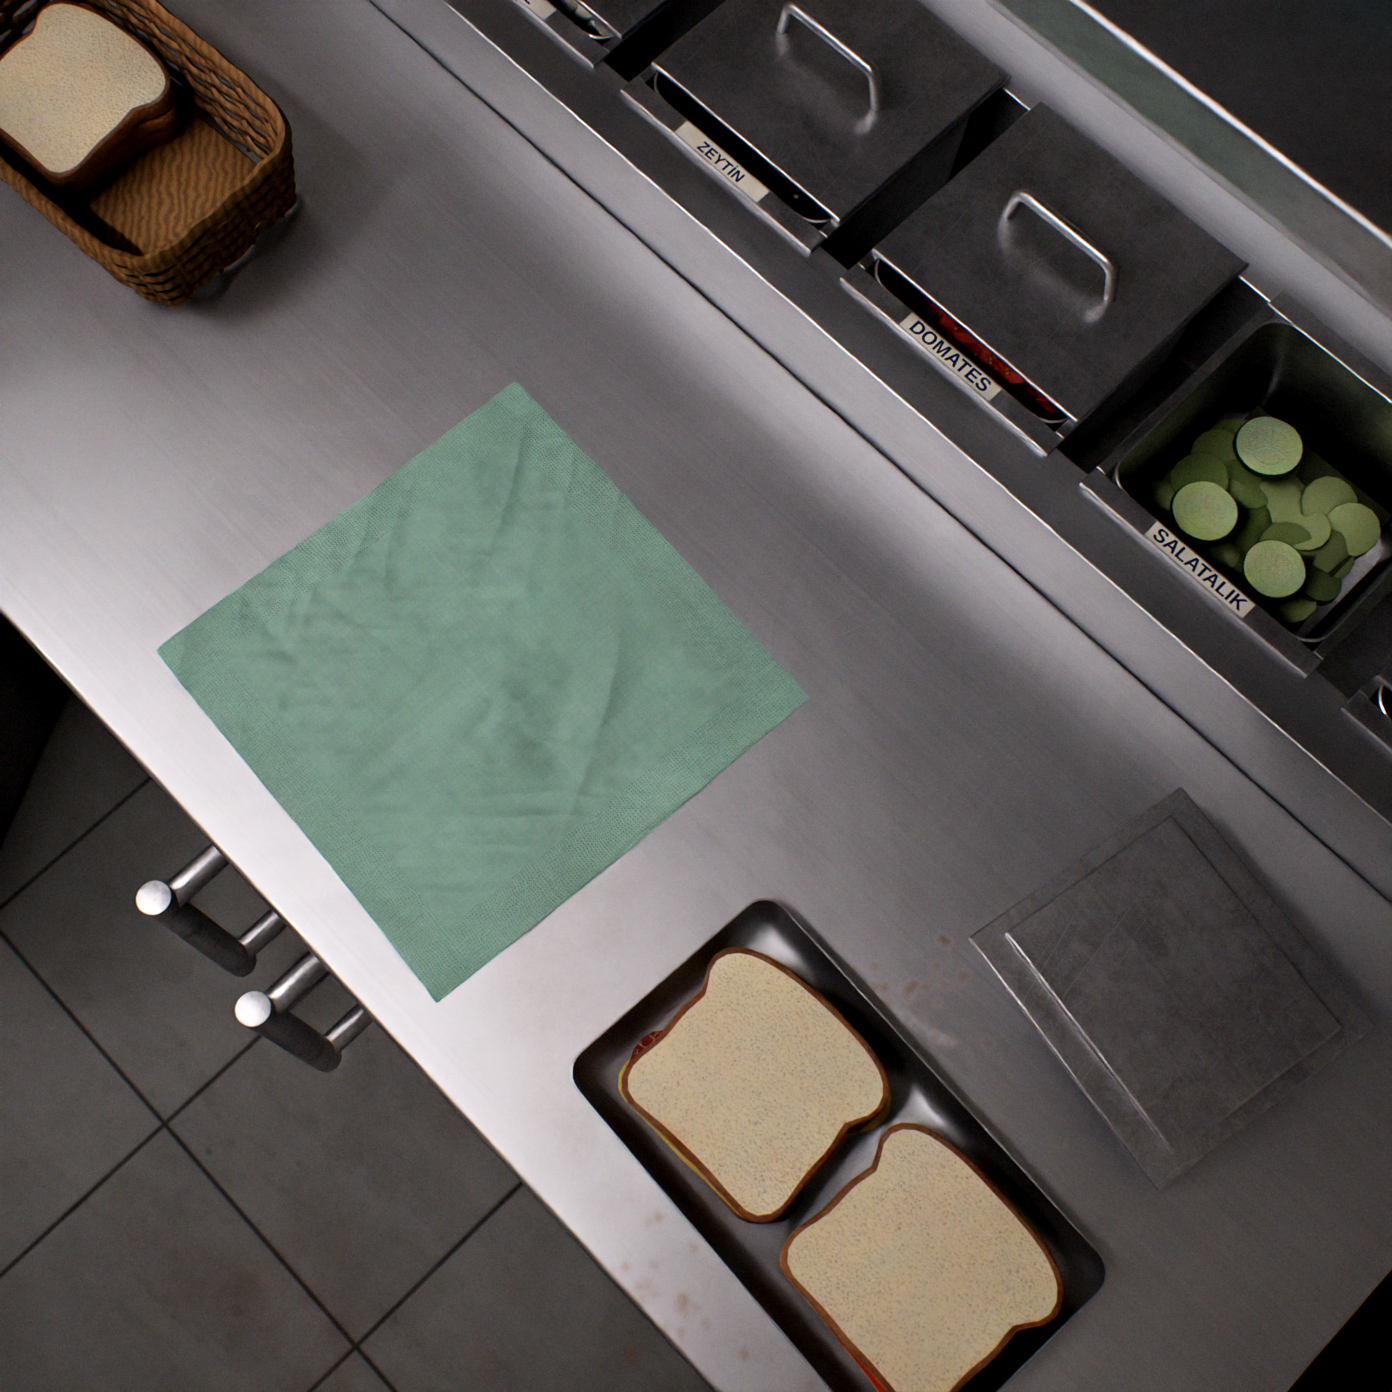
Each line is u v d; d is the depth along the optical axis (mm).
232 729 1058
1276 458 1064
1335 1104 979
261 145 1163
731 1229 961
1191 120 646
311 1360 1790
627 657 1068
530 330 1143
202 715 1062
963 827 1033
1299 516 1073
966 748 1048
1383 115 631
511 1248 1822
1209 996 959
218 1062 1888
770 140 1089
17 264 1165
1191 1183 966
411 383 1132
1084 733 1050
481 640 1073
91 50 1165
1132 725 1051
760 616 1077
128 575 1092
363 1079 1880
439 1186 1843
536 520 1098
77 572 1093
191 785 1048
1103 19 646
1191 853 984
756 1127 942
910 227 1067
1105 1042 952
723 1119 943
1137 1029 954
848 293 1062
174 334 1146
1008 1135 976
